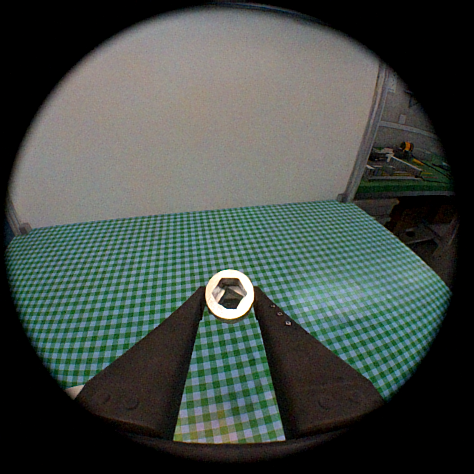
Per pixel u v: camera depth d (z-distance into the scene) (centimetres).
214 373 28.7
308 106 53.5
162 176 57.1
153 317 35.8
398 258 49.7
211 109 49.4
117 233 55.5
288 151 60.5
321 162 65.0
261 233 57.2
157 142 51.4
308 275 44.9
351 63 47.7
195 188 61.4
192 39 39.3
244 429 22.9
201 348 31.7
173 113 48.1
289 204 71.5
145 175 55.8
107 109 44.0
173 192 60.7
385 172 101.7
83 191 54.1
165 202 62.0
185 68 42.8
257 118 53.0
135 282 42.0
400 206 157.8
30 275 41.3
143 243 52.4
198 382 27.6
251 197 67.5
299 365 6.4
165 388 5.5
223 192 64.2
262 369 29.3
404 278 44.0
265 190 67.0
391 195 102.9
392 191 96.5
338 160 65.8
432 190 103.2
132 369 6.1
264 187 66.3
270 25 39.9
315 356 6.8
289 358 6.8
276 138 57.4
